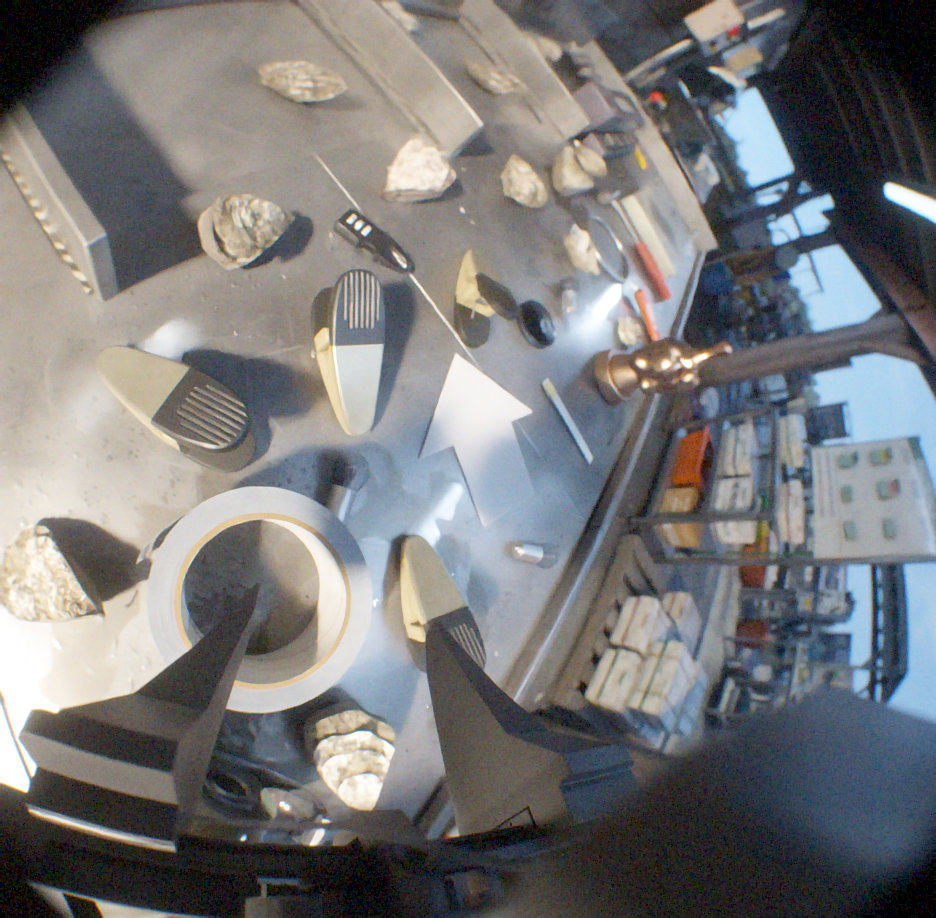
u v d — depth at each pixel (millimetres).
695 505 2097
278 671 170
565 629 1767
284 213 196
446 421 291
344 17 223
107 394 149
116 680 138
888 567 5373
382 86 281
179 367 153
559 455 380
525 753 90
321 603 212
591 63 585
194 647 77
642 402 522
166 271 168
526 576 336
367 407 234
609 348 474
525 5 421
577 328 429
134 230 152
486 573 306
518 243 376
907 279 1720
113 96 132
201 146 184
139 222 154
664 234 654
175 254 171
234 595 186
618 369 425
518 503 333
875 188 1735
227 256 187
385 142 273
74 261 127
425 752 252
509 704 111
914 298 1574
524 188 359
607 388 434
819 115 2019
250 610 101
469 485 300
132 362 145
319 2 212
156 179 167
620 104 512
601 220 509
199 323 182
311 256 229
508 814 86
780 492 1699
